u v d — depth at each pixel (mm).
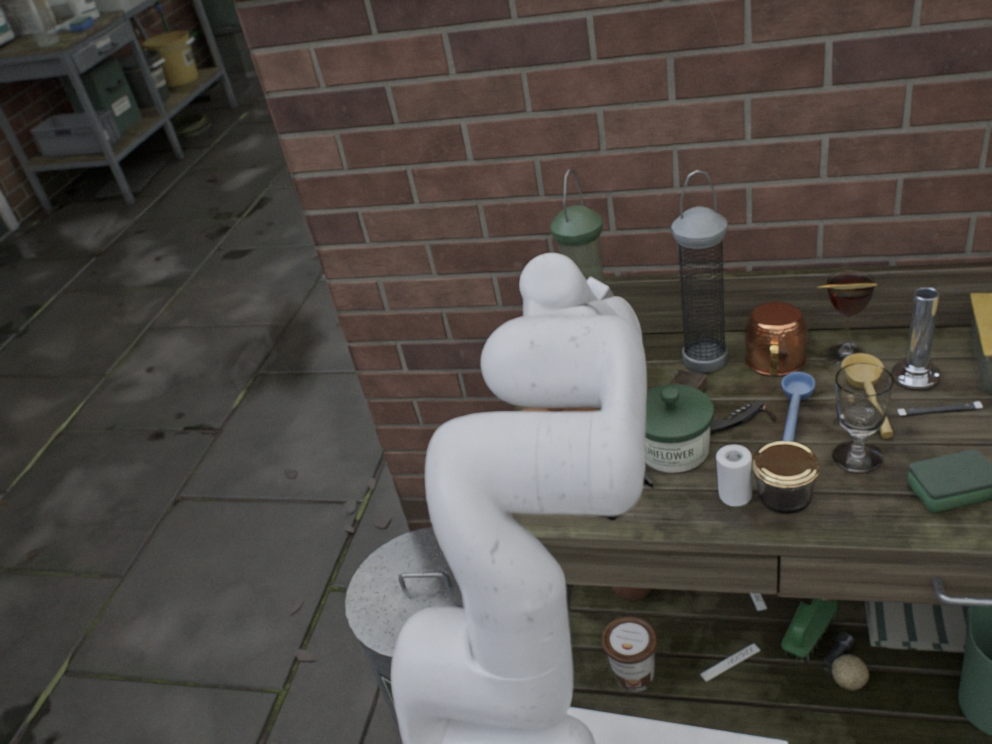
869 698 1562
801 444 1214
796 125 1392
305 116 1547
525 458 717
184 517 2644
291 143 1585
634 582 1306
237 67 6076
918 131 1364
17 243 4482
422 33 1421
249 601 2340
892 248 1485
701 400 1297
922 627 1645
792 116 1385
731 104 1392
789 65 1339
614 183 1511
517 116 1475
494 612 714
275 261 3854
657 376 1490
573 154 1497
